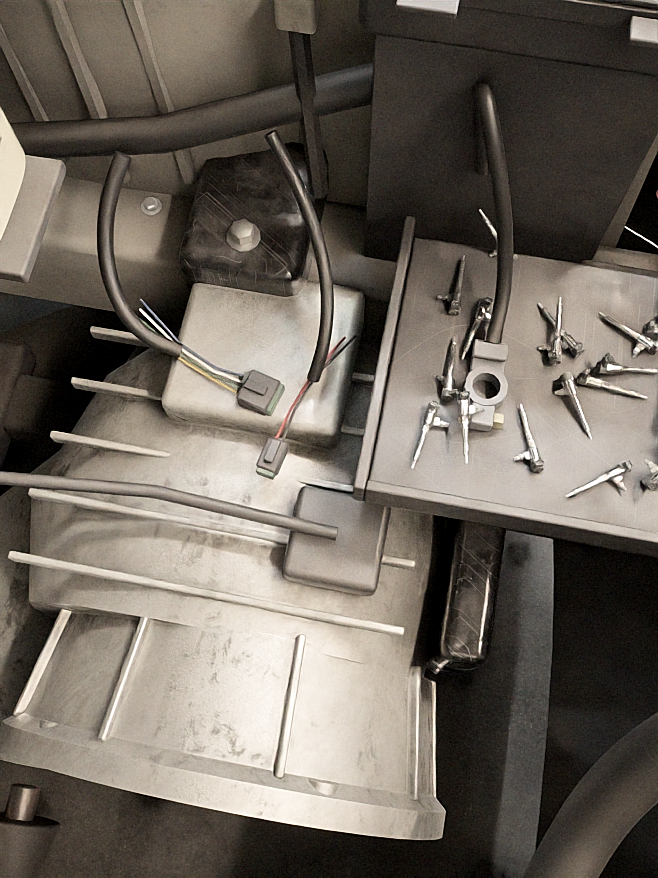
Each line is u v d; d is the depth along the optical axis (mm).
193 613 639
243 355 678
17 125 637
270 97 595
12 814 830
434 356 633
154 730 603
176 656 628
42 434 1087
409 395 623
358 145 707
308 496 641
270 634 638
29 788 839
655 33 441
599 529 565
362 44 630
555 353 617
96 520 673
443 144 585
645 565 1063
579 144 559
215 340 683
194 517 659
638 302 646
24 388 1104
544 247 675
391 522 695
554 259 659
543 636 1254
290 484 672
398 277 626
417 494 574
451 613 675
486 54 504
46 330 1169
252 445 682
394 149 600
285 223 682
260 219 683
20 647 800
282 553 654
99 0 550
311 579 624
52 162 518
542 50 487
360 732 638
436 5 448
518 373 628
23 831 805
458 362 631
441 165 606
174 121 611
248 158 702
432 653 724
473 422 603
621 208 710
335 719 629
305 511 638
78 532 674
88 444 687
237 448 681
